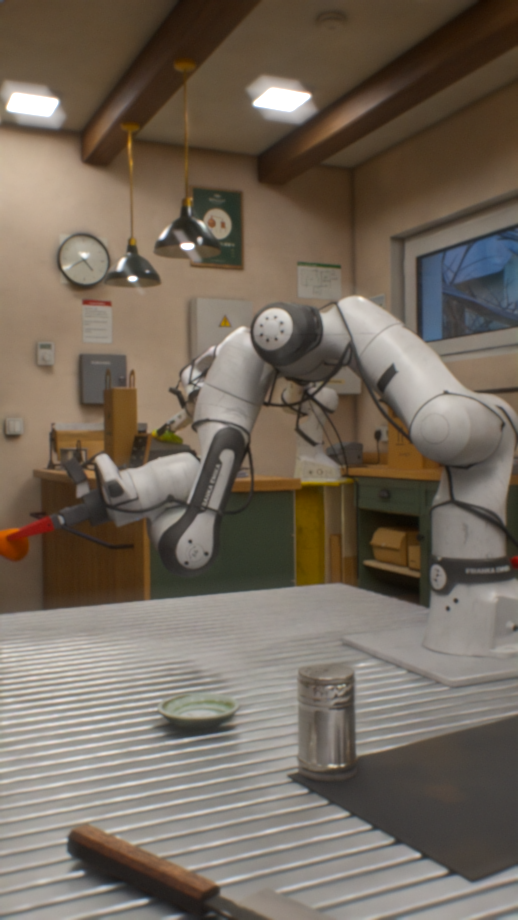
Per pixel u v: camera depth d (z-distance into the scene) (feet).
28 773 2.932
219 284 16.596
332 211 17.585
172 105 14.273
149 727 3.396
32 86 13.429
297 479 10.413
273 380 4.990
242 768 2.953
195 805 2.661
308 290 17.377
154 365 16.086
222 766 2.977
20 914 2.060
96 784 2.832
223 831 2.482
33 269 15.156
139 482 4.918
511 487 11.787
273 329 4.616
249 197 16.828
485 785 2.765
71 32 11.660
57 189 15.307
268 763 2.995
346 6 11.050
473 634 4.267
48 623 5.321
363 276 17.485
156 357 16.100
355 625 5.156
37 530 4.707
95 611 5.687
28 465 15.168
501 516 4.350
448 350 15.485
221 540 10.090
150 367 16.055
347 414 17.796
